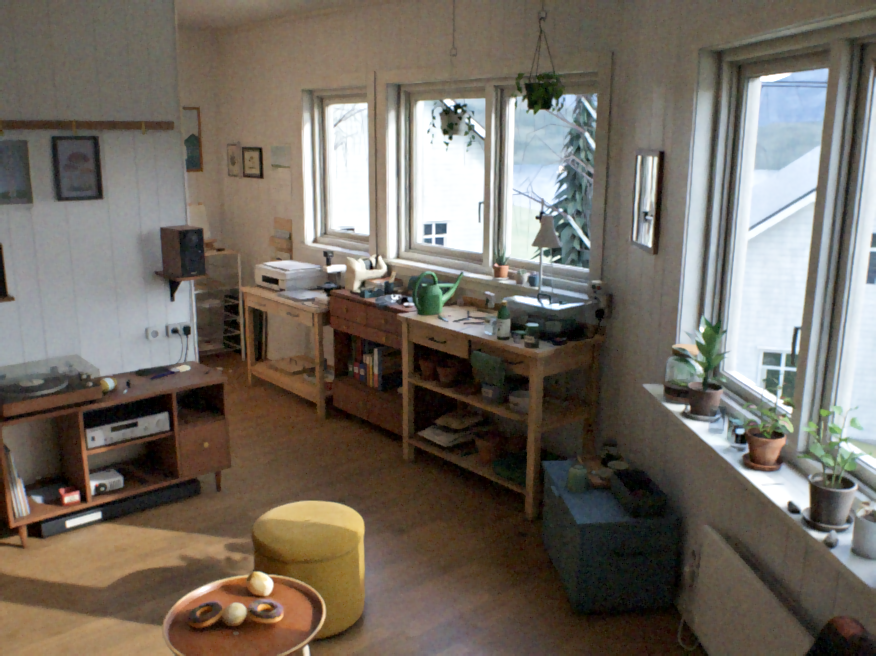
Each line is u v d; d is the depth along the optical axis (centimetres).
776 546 243.4
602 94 381.9
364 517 396.1
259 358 674.3
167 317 427.8
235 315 689.1
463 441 445.4
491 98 448.8
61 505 371.8
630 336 373.4
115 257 404.2
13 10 354.5
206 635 228.6
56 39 368.1
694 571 294.7
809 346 237.5
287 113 596.5
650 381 348.5
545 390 430.6
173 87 407.4
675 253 314.9
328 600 293.5
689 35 300.0
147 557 356.5
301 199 597.0
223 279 705.4
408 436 459.9
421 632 304.5
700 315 313.8
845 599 208.2
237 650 222.1
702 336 282.1
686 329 314.6
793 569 233.8
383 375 496.9
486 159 458.9
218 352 691.9
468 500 415.3
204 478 439.2
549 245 390.4
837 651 169.9
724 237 302.1
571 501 322.9
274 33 593.8
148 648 293.0
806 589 226.9
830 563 214.9
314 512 311.5
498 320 390.4
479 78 449.0
